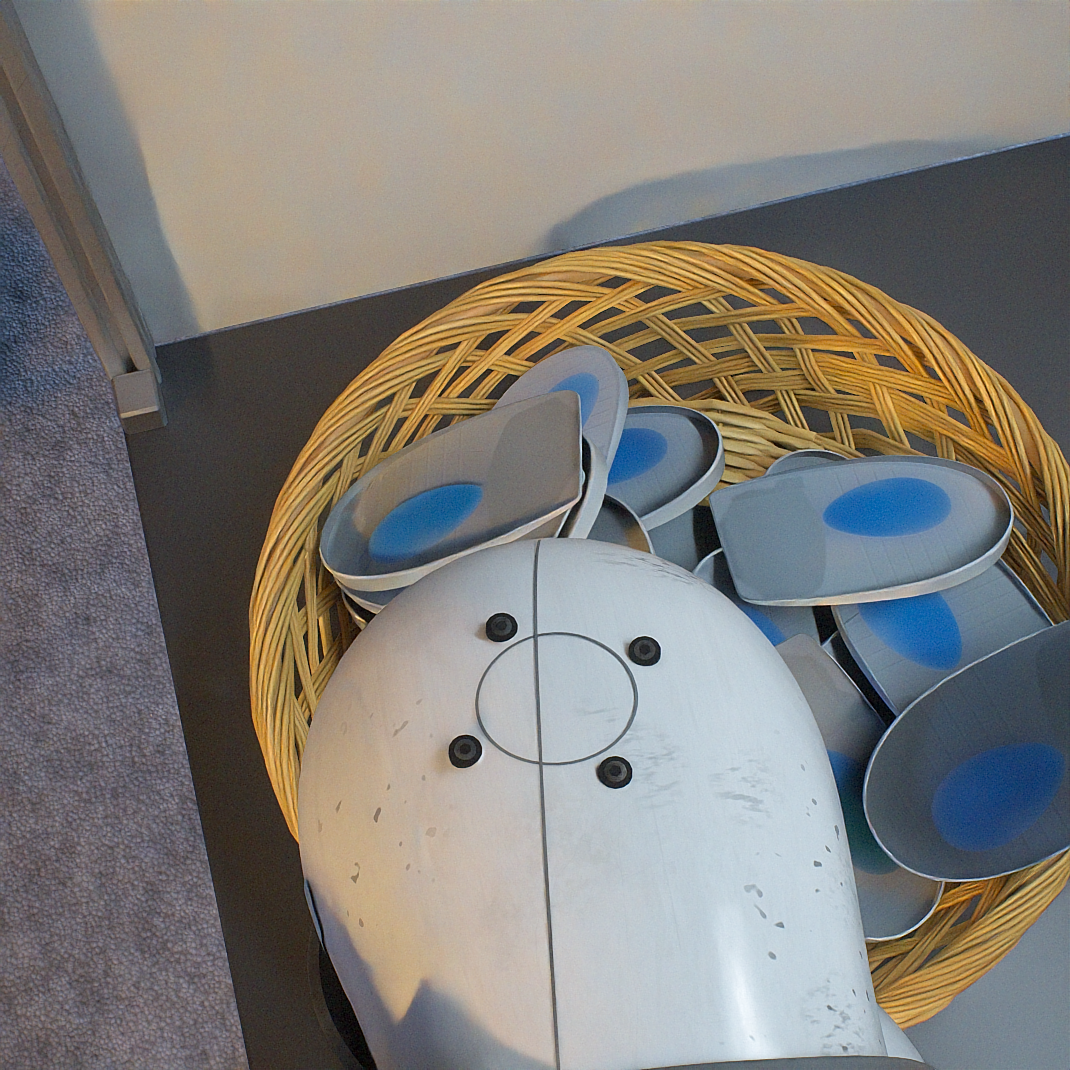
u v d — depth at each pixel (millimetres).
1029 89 757
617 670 235
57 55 582
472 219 736
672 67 676
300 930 666
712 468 676
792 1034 209
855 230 780
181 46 594
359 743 243
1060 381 752
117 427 1633
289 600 648
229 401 750
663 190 754
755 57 684
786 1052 207
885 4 675
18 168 597
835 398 716
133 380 734
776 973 212
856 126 748
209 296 737
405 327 763
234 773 689
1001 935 597
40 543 1590
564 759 226
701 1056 205
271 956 662
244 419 747
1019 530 726
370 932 230
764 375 723
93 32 577
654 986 209
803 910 219
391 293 769
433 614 250
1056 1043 649
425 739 234
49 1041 1426
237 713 698
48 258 1701
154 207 671
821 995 213
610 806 222
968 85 742
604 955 211
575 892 215
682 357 727
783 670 253
